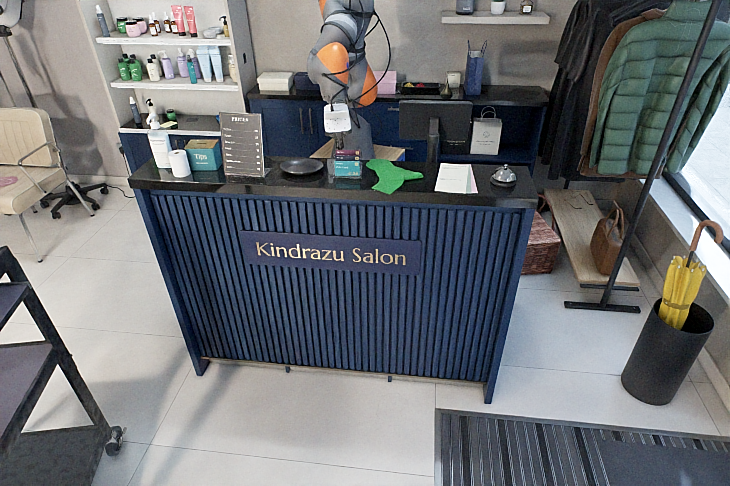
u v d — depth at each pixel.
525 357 2.328
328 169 1.665
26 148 3.053
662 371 1.972
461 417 2.051
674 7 1.876
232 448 1.952
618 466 1.859
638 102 2.081
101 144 3.701
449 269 1.755
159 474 1.866
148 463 1.904
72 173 3.898
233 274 1.889
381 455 1.917
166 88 3.102
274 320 2.016
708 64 1.959
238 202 1.693
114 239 3.240
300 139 3.122
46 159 3.063
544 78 3.002
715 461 1.870
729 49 1.931
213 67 3.032
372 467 1.876
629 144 2.196
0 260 1.302
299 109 2.996
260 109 3.029
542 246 2.721
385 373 2.120
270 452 1.935
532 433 1.983
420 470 1.863
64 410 2.116
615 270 2.432
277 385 2.211
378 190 1.533
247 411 2.097
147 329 2.525
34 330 2.531
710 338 2.233
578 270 2.595
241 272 1.878
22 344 1.539
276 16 2.989
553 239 2.706
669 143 2.163
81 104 3.521
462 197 1.506
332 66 1.713
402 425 2.029
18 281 1.365
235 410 2.102
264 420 2.059
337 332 2.009
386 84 2.895
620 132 2.163
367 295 1.883
